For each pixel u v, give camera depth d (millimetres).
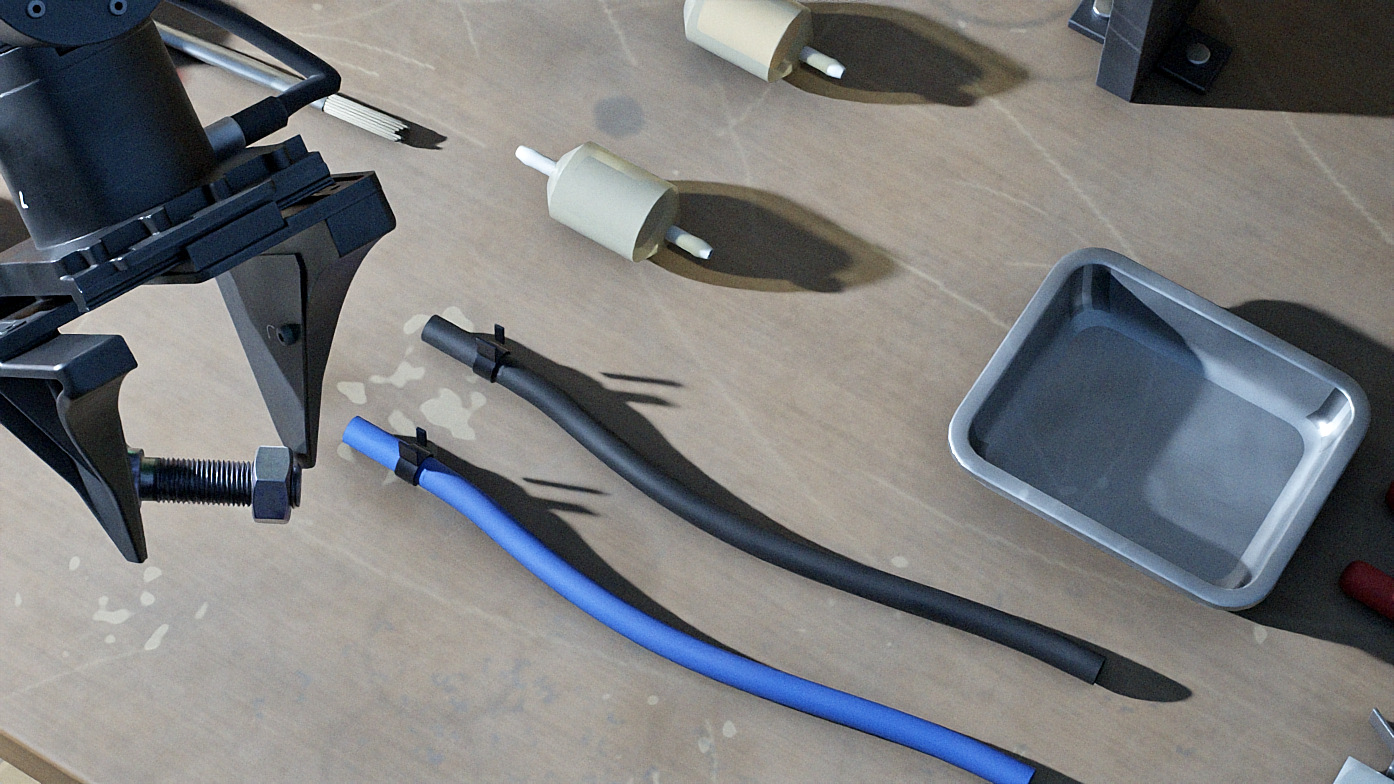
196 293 1358
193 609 1294
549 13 1424
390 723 1275
